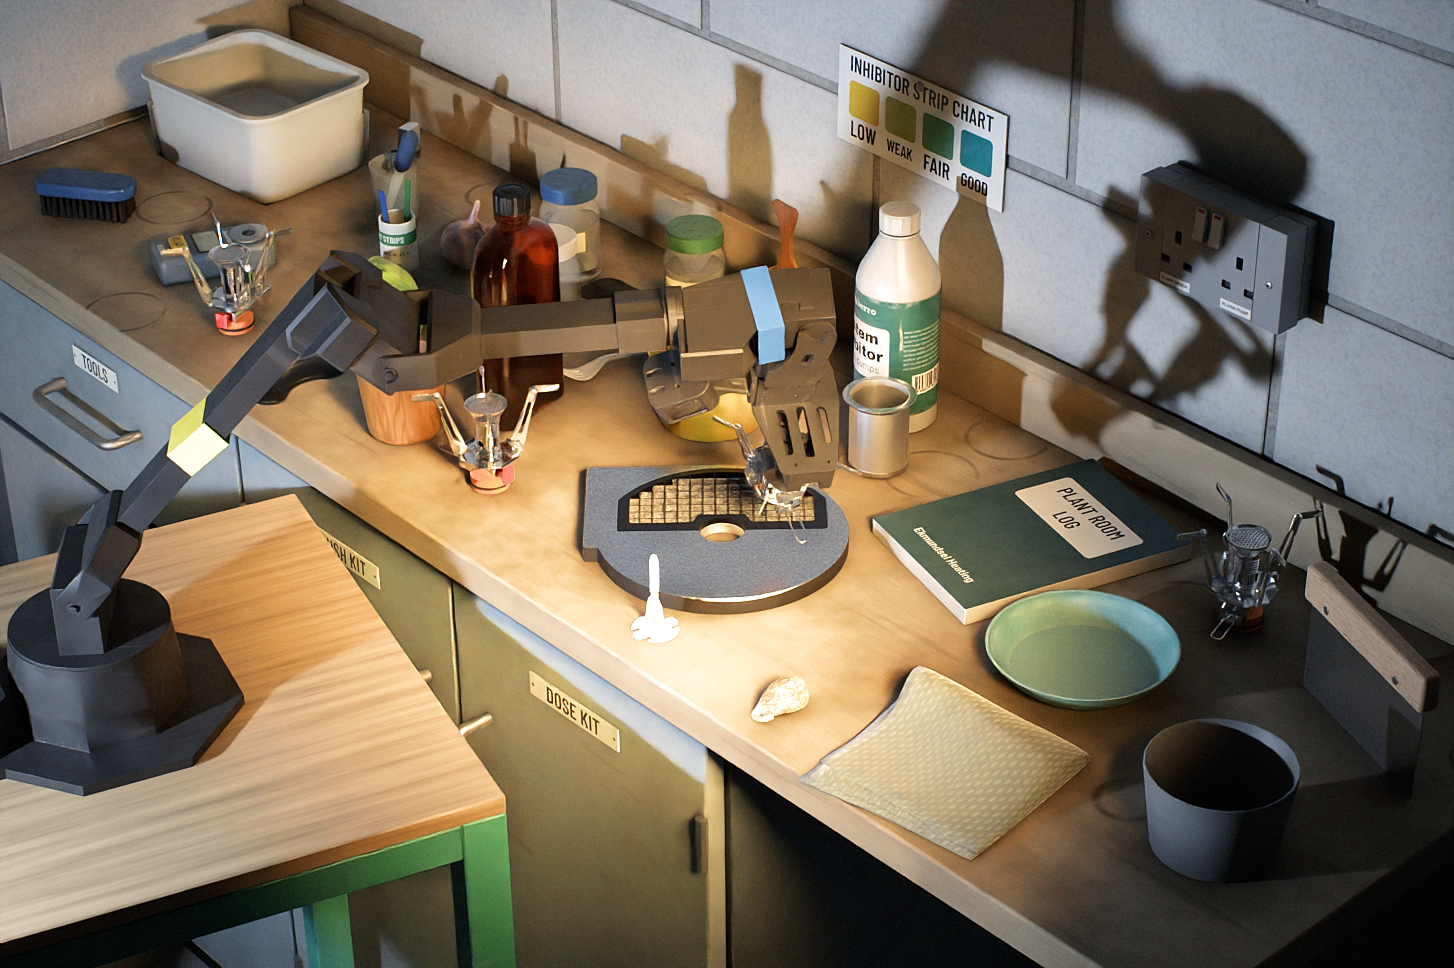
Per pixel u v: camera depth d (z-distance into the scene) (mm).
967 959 2527
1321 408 2236
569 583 2286
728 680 2168
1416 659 1984
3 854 2045
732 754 2125
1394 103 2074
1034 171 2392
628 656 2198
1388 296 2144
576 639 2235
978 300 2500
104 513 2106
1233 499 2315
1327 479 2258
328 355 1995
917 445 2461
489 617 2342
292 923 2874
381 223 2710
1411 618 2211
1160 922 1918
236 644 2270
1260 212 2179
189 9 3074
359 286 2022
